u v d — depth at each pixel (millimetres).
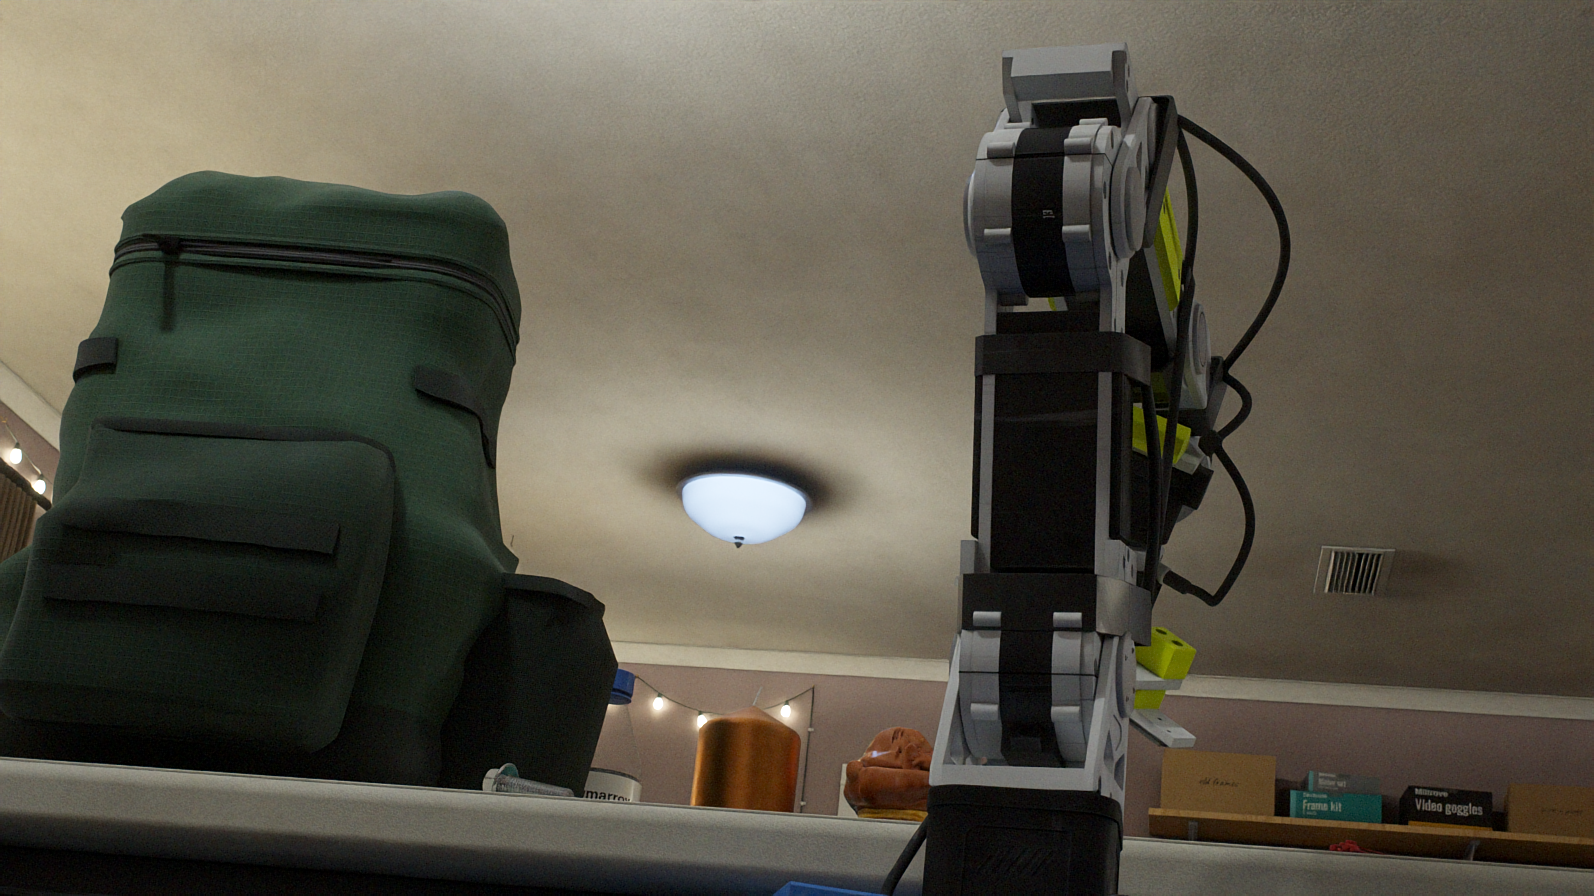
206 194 1545
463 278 1526
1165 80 3736
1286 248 1333
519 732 1417
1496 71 3610
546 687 1429
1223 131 3864
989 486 1140
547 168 4238
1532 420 4803
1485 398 4728
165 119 4219
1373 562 5640
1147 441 1160
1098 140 1129
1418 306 4379
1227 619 6192
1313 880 1158
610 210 4366
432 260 1522
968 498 5564
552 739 1422
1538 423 4814
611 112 4022
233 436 1393
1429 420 4858
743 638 6820
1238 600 6041
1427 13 3484
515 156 4208
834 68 3810
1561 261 4156
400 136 4184
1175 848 1177
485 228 1546
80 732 1369
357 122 4153
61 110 4230
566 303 4774
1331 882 1157
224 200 1544
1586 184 3898
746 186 4221
